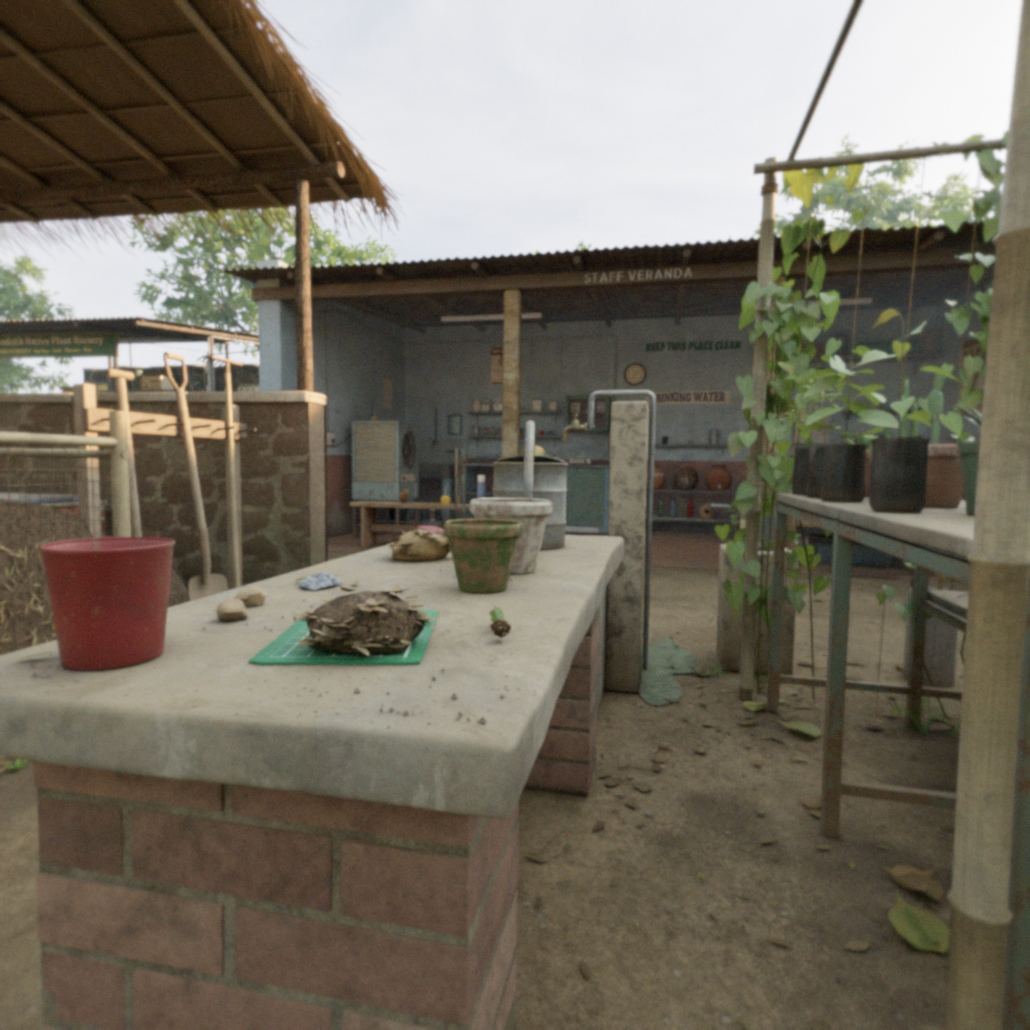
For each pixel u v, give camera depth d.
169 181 3.430
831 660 1.475
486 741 0.488
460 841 0.577
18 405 3.690
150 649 0.666
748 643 2.343
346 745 0.509
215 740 0.530
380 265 5.537
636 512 2.354
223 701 0.560
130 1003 0.676
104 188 3.523
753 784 1.748
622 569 2.381
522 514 1.176
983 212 2.071
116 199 3.805
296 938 0.624
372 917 0.602
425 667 0.659
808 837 1.508
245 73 2.723
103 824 0.666
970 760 0.659
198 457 3.463
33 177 3.593
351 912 0.606
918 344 7.390
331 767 0.512
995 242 0.634
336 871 0.612
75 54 2.719
